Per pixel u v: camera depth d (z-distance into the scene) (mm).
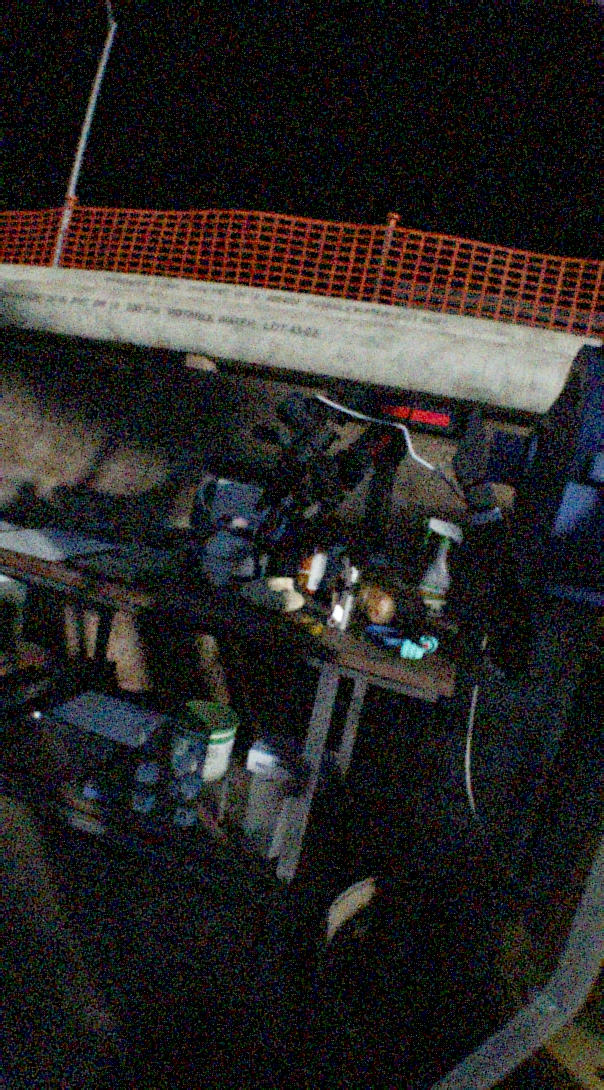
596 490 318
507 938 455
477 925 1077
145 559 1130
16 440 2442
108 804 1177
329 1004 759
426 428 992
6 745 1289
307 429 1041
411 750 1837
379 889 1058
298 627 988
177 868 1080
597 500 319
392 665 914
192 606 1006
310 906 1371
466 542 1977
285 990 1108
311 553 1257
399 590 1163
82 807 1161
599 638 829
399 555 2043
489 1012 421
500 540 976
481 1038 872
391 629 1108
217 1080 881
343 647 954
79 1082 813
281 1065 935
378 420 995
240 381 2203
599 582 347
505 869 377
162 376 2273
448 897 1093
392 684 943
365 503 2103
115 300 2643
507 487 1978
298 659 982
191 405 2251
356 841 1678
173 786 1232
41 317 2761
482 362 2243
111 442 2347
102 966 1064
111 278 3190
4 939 1061
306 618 1033
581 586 356
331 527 2150
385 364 2348
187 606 999
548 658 1870
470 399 2328
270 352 2481
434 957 1099
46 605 2148
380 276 3442
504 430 1968
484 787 1750
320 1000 803
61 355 2387
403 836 1691
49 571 1054
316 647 932
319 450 1048
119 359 2330
